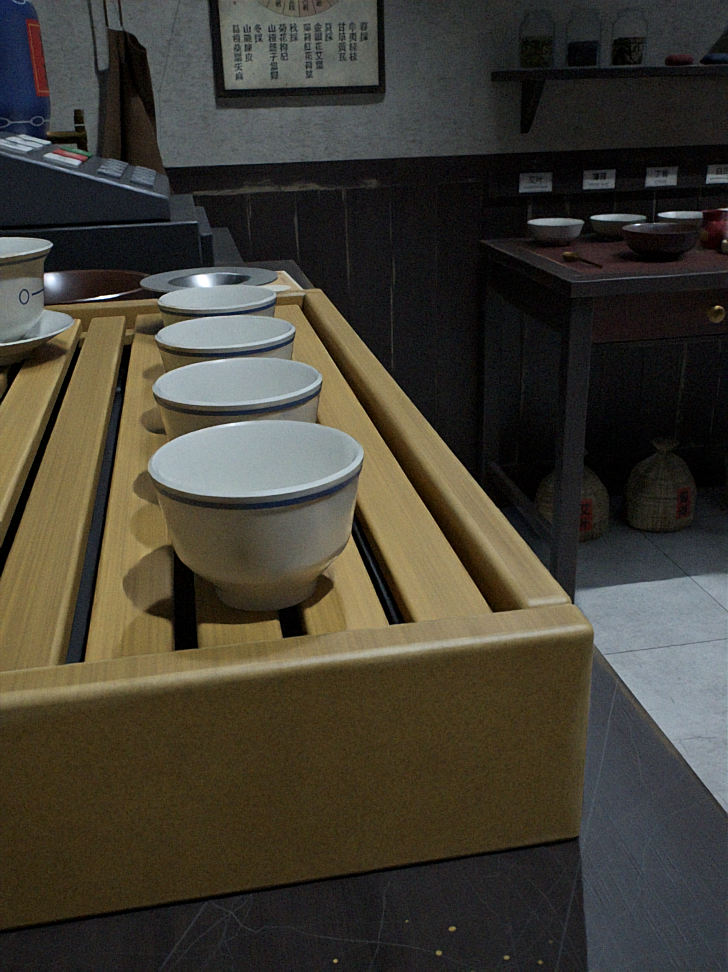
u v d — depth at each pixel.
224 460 0.314
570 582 2.155
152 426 0.458
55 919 0.264
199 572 0.280
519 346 2.601
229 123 2.262
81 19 2.127
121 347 0.625
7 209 0.954
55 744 0.243
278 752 0.256
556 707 0.268
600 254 2.187
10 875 0.255
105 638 0.278
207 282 0.674
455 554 0.323
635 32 2.354
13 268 0.546
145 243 0.980
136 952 0.256
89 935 0.261
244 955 0.254
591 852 0.285
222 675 0.245
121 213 0.975
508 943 0.255
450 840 0.279
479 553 0.311
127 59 2.137
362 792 0.267
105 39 2.150
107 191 0.965
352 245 2.420
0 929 0.262
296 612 0.398
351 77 2.259
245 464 0.317
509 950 0.253
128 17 2.143
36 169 0.946
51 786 0.247
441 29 2.270
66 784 0.248
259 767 0.257
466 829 0.278
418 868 0.281
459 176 2.404
